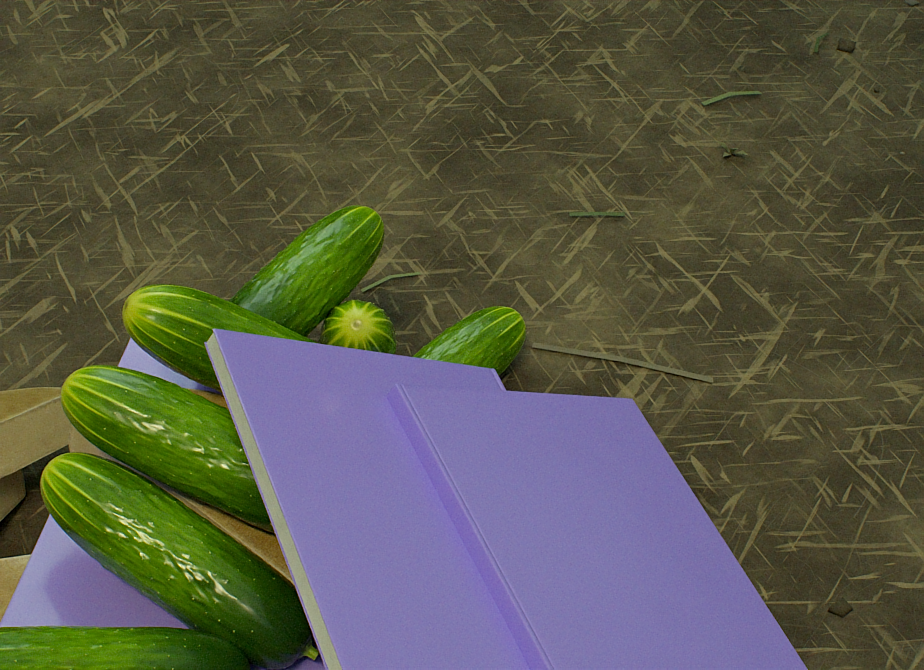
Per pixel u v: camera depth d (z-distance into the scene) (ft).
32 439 2.608
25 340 3.023
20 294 3.127
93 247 3.245
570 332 3.071
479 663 2.006
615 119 3.641
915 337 3.079
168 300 2.252
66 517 2.108
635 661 2.145
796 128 3.627
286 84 3.728
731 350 3.040
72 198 3.371
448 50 3.858
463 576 2.117
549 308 3.125
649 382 2.967
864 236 3.322
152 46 3.846
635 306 3.135
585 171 3.482
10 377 2.944
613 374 2.982
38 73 3.744
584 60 3.835
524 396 2.490
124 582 2.207
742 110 3.680
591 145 3.559
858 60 3.859
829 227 3.344
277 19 3.955
